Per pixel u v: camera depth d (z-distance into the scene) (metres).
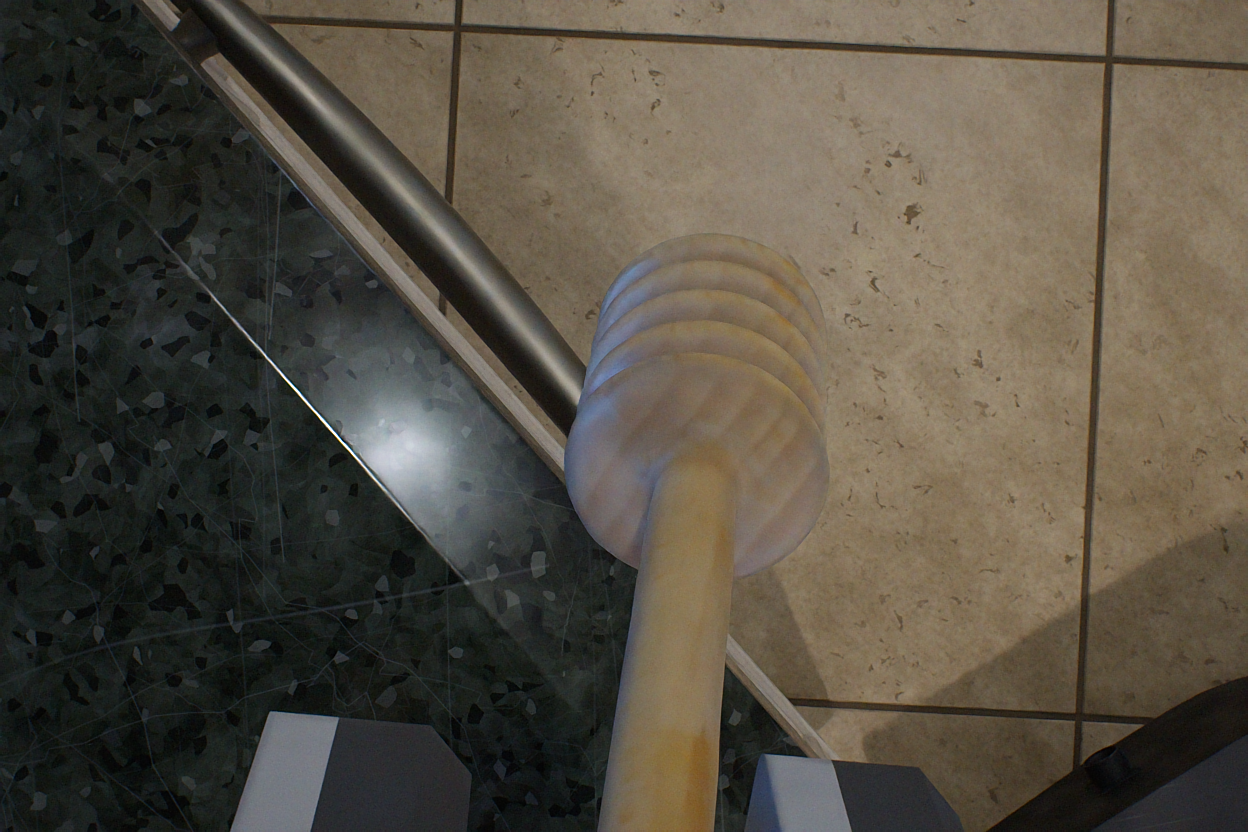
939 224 1.187
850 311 1.187
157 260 0.280
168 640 0.279
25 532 0.280
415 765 0.071
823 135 1.190
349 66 1.199
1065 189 1.186
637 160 1.193
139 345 0.280
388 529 0.278
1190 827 1.006
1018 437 1.182
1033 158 1.187
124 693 0.279
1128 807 1.007
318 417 0.279
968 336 1.185
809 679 1.182
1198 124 1.185
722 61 1.193
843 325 1.187
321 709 0.278
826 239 1.189
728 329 0.132
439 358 0.291
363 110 1.198
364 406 0.283
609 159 1.193
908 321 1.186
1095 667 1.178
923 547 1.182
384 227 0.349
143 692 0.279
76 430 0.280
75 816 0.278
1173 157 1.184
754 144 1.191
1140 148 1.185
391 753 0.072
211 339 0.280
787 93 1.192
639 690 0.104
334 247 0.291
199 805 0.278
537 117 1.195
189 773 0.278
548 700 0.277
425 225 0.344
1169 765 1.034
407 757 0.072
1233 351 1.180
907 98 1.190
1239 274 1.182
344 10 1.200
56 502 0.280
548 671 0.277
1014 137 1.187
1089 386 1.182
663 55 1.194
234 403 0.279
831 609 1.182
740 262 0.145
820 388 0.139
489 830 0.277
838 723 1.180
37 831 0.278
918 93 1.190
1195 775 1.007
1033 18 1.189
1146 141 1.185
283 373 0.280
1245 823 1.005
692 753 0.099
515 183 1.194
